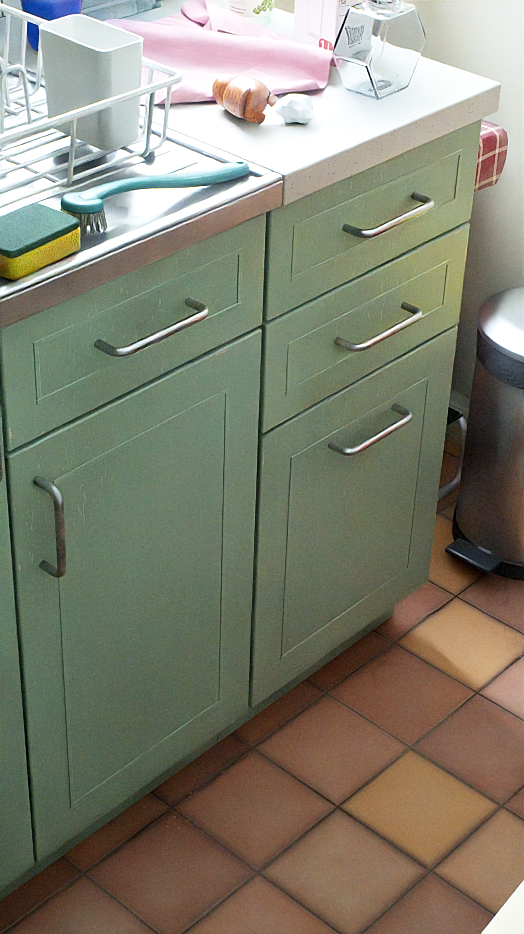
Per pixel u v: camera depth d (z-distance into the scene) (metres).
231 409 1.822
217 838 2.090
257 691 2.136
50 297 1.494
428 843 2.095
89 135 1.687
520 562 2.551
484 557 2.540
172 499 1.808
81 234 1.564
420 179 1.919
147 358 1.671
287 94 1.876
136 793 2.127
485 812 2.144
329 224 1.817
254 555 1.999
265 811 2.133
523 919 1.423
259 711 2.287
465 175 1.992
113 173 1.687
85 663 1.813
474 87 1.914
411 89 1.902
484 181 2.455
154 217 1.601
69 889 2.012
